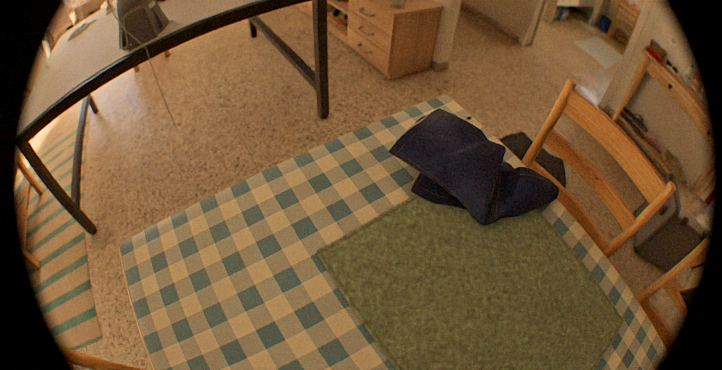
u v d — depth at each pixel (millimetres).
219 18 995
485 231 562
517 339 437
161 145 1647
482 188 553
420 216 576
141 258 487
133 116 1805
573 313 457
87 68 833
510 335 442
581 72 2477
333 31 2405
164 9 1100
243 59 2187
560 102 660
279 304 470
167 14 1052
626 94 1635
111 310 1027
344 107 1874
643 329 412
